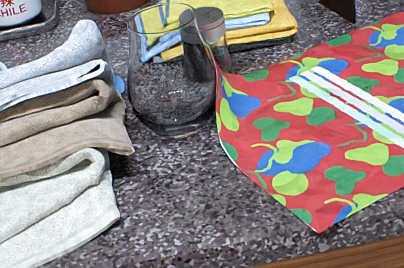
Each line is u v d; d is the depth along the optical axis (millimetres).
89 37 826
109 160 796
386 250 725
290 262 718
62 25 1073
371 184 706
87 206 712
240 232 681
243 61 921
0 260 686
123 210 728
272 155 763
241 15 940
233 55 936
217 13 863
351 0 947
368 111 800
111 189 729
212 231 687
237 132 790
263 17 933
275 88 861
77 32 840
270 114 821
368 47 906
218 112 783
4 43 1055
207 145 794
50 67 807
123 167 783
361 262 728
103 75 788
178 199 730
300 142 773
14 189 733
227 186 736
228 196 723
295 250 685
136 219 715
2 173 715
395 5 986
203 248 675
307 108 820
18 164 726
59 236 699
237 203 714
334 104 819
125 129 776
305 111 816
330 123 793
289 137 783
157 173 767
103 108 764
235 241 676
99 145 729
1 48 1044
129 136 827
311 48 921
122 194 748
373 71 862
